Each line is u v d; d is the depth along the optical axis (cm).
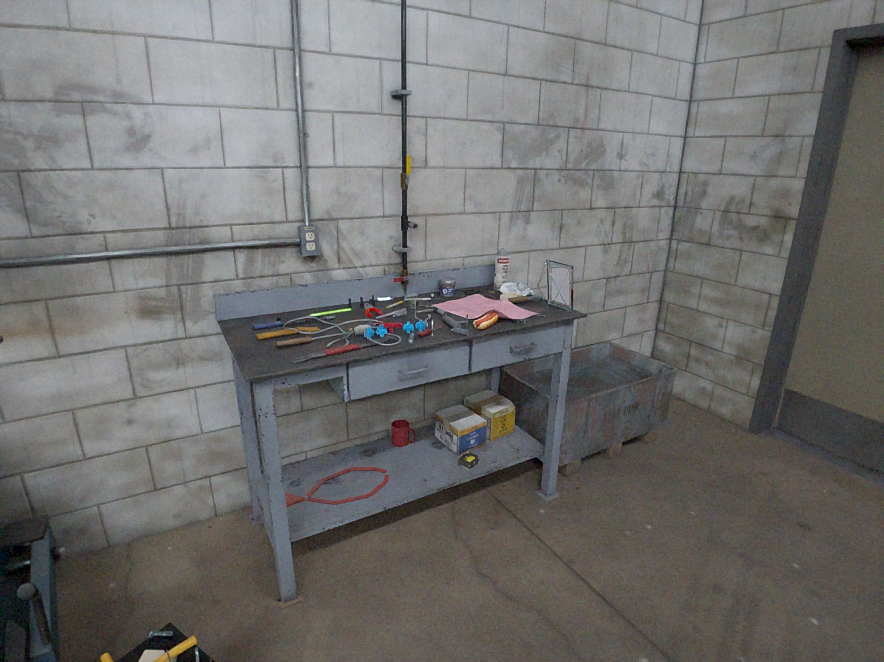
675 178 296.9
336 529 203.4
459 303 208.2
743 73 256.0
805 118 234.4
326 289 199.7
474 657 150.2
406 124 195.1
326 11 174.7
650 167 282.9
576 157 252.7
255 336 166.6
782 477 240.0
